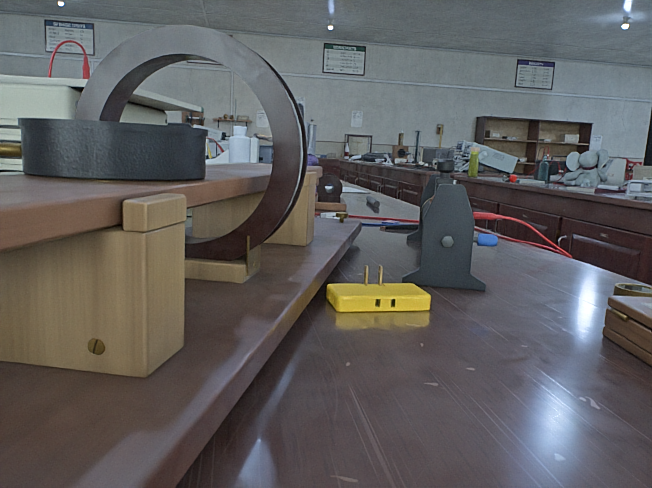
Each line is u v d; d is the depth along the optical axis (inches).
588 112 427.65
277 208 15.24
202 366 9.56
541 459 9.19
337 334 14.93
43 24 357.91
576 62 418.79
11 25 355.15
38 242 6.85
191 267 15.60
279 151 14.97
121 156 10.40
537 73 415.30
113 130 10.28
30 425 7.32
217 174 14.92
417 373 12.54
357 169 275.70
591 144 432.89
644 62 415.47
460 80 407.38
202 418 7.97
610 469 9.00
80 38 362.53
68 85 17.44
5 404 7.86
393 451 9.20
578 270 25.59
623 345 14.91
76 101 17.60
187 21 356.17
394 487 8.21
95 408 7.87
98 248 8.67
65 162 10.31
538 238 106.81
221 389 8.85
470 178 138.73
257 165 23.83
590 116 428.51
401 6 293.42
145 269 8.66
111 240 8.61
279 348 13.66
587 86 423.66
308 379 11.91
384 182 221.58
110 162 10.36
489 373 12.76
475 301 19.11
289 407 10.57
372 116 402.07
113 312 8.82
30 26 356.95
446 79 405.62
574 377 12.78
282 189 15.13
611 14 287.87
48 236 6.96
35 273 8.93
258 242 15.49
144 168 10.64
